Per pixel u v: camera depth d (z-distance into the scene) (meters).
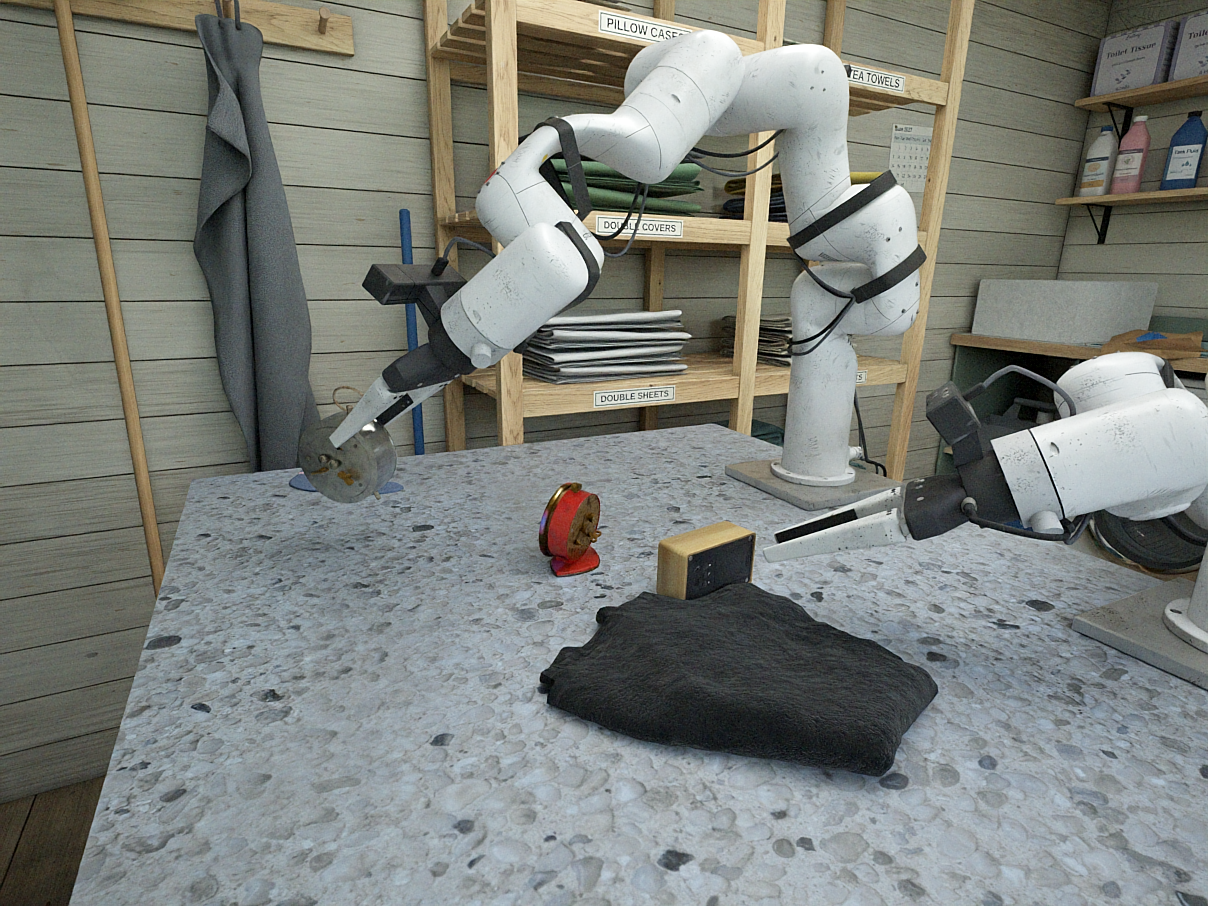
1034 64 2.347
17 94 1.158
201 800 0.405
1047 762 0.449
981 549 0.796
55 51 1.166
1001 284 2.388
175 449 1.408
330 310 1.481
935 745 0.463
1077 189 2.630
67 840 1.339
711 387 1.490
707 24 1.729
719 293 1.964
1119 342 2.121
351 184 1.436
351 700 0.500
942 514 0.519
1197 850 0.382
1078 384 0.558
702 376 1.514
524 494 0.961
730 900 0.347
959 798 0.417
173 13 1.213
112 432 1.348
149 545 1.288
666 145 0.666
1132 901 0.350
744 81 0.760
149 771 0.427
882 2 1.972
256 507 0.892
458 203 1.551
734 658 0.501
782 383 1.587
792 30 1.852
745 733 0.440
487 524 0.847
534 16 1.114
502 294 0.589
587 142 0.657
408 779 0.425
